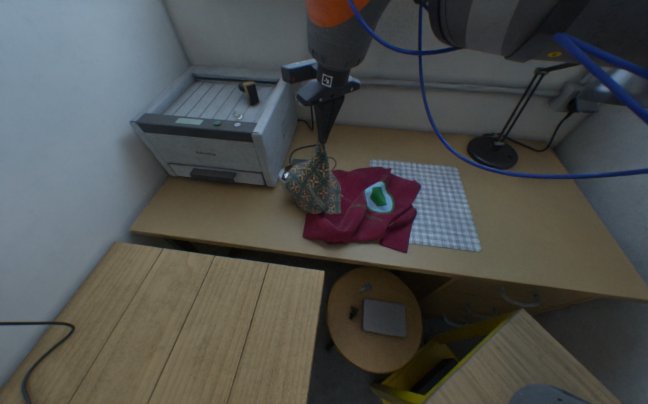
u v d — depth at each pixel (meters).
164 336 0.495
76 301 0.539
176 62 0.786
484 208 0.698
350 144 0.881
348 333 0.749
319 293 0.548
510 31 0.189
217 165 0.688
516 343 0.544
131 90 0.639
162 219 0.676
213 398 0.433
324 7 0.289
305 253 0.611
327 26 0.306
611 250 0.614
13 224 0.438
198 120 0.603
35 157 0.458
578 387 0.495
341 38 0.314
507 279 0.568
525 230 0.652
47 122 0.470
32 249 0.469
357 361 0.704
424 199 0.717
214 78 0.795
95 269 0.585
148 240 0.754
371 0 0.280
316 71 0.417
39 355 0.475
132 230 0.655
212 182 0.764
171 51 0.760
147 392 0.439
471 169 0.799
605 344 0.669
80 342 0.489
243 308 0.529
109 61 0.574
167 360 0.471
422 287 0.891
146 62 0.675
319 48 0.336
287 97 0.759
